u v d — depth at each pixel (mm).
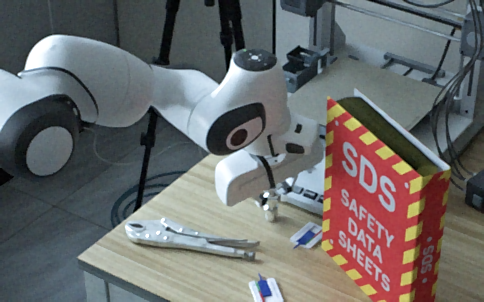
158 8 3342
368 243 1733
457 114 2132
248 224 1932
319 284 1811
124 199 3215
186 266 1832
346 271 1831
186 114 1681
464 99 2102
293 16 2541
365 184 1682
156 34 3405
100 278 1832
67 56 1388
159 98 1697
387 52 2289
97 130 3504
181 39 3360
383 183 1632
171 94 1700
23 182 3259
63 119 1342
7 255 2985
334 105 1690
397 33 2413
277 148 1775
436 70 2194
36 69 1383
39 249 3012
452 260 1879
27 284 2894
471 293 1811
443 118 2117
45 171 1346
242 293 1784
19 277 2915
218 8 3214
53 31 3225
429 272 1662
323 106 2072
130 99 1468
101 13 3390
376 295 1764
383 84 2149
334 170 1757
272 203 1919
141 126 3536
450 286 1823
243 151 1837
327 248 1868
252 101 1681
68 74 1387
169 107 1705
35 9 3126
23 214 3135
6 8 3023
